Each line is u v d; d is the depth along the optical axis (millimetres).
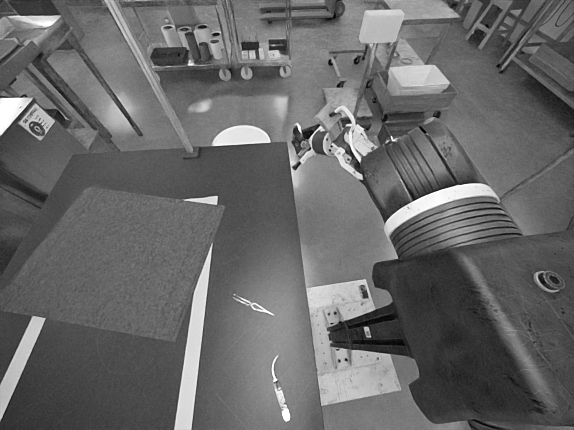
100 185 796
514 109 2249
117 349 537
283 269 640
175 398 490
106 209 738
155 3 1864
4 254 750
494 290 127
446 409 170
